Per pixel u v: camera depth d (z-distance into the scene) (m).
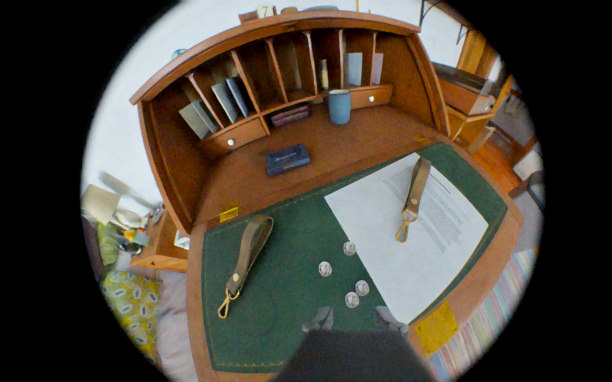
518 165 0.659
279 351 0.094
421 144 0.246
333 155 0.262
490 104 0.254
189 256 0.176
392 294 0.114
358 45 0.267
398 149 0.246
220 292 0.139
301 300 0.128
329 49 0.258
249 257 0.146
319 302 0.124
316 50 0.309
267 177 0.256
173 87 0.204
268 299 0.132
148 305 0.319
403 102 0.343
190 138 0.275
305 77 0.326
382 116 0.342
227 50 0.161
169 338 0.322
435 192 0.174
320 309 0.086
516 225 0.091
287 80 0.370
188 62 0.123
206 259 0.170
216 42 0.120
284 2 0.171
